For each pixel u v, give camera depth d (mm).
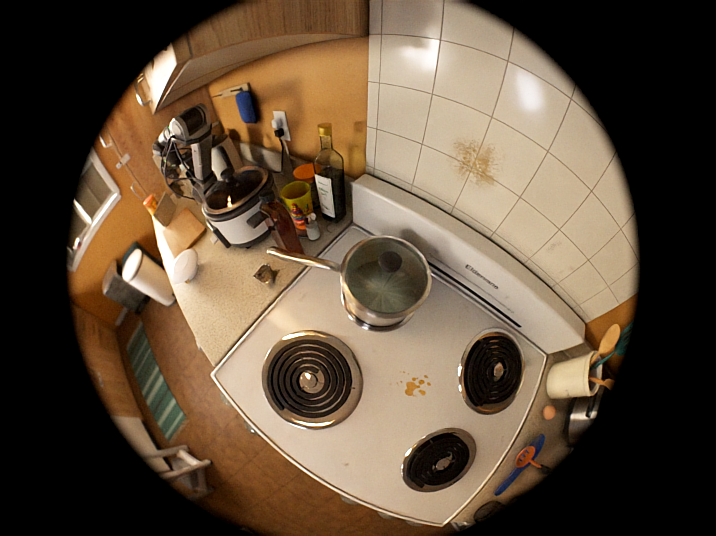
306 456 271
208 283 476
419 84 224
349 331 419
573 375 207
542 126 140
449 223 380
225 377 352
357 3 106
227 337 401
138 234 1185
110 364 665
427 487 212
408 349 395
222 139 535
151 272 1063
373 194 431
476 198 327
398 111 293
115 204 791
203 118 289
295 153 604
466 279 420
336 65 270
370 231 547
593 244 163
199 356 1142
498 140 215
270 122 541
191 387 997
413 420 313
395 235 488
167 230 580
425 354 388
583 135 87
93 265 686
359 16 134
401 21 129
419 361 380
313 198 562
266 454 812
